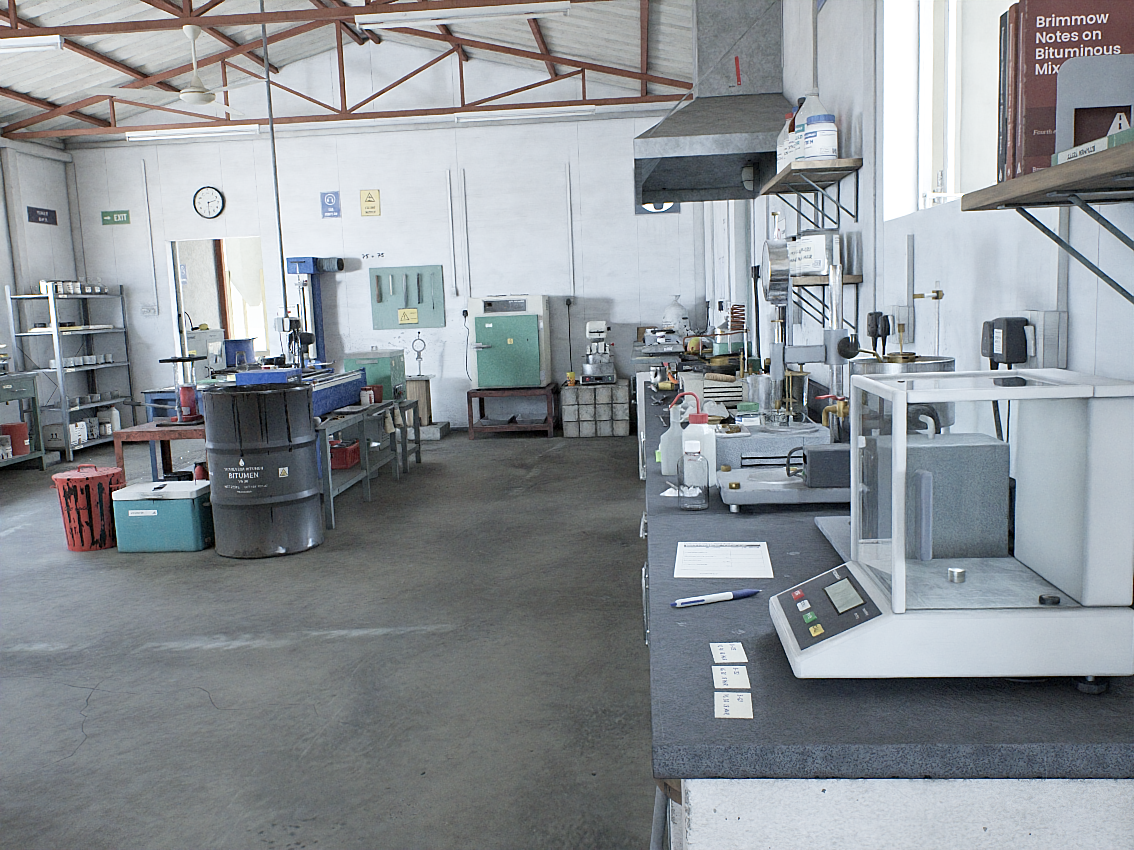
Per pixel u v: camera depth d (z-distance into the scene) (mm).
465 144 9524
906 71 2446
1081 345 1390
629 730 2900
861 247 2756
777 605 1169
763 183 4845
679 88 8930
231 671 3511
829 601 1101
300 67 9550
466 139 9517
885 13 2431
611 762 2705
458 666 3469
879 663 998
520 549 5070
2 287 8842
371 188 9654
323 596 4383
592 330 8996
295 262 9362
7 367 8302
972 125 2436
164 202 9837
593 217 9521
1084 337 1380
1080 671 983
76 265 9985
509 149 9497
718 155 4903
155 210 9856
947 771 904
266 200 9753
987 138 2439
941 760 903
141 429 5787
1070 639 980
